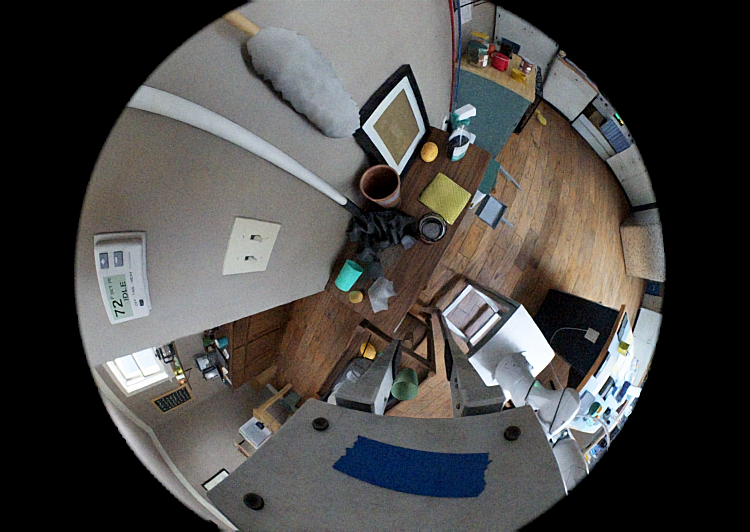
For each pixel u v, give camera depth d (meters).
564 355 0.517
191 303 0.192
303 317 1.780
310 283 0.596
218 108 0.081
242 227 0.238
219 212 0.185
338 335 1.661
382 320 0.658
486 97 0.435
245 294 0.327
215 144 0.115
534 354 0.431
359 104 0.267
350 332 1.614
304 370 1.889
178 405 0.675
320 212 0.426
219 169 0.146
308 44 0.059
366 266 0.657
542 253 0.990
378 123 0.342
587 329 0.400
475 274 1.226
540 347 0.421
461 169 0.508
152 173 0.053
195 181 0.121
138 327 0.077
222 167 0.148
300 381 1.950
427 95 0.429
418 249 0.593
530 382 0.299
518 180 0.991
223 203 0.184
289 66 0.074
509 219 1.079
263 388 2.092
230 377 1.122
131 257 0.054
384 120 0.348
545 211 0.928
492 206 1.115
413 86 0.291
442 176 0.530
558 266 0.927
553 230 0.917
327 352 1.731
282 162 0.198
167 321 0.142
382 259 0.636
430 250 0.580
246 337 1.202
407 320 1.162
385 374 0.084
